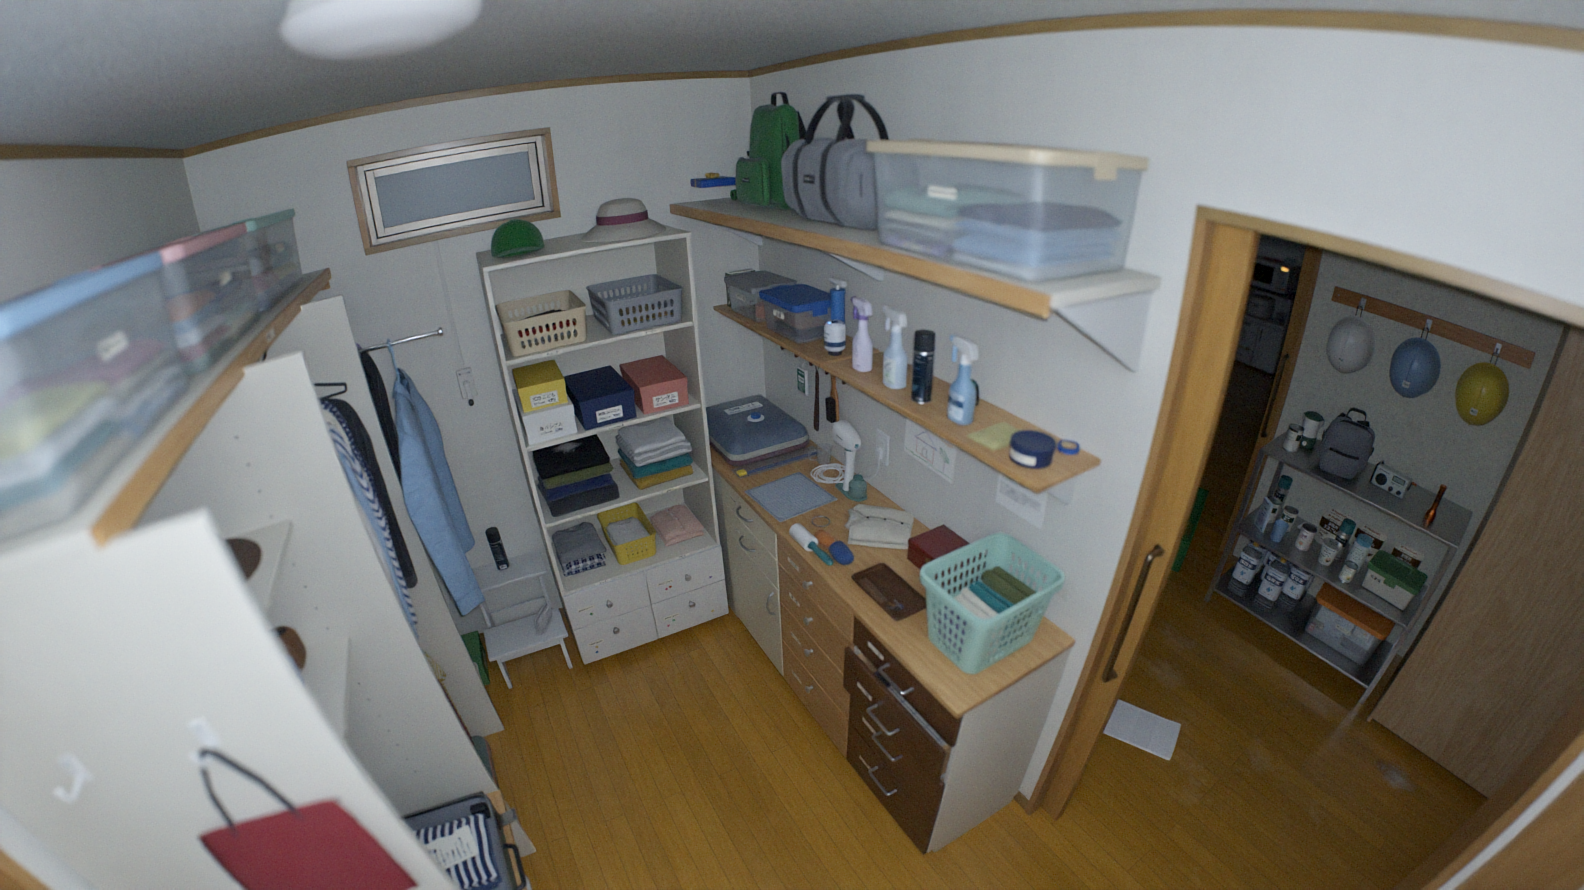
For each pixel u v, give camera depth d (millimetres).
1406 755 1832
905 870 1849
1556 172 482
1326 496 2503
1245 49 838
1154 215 1127
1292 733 2073
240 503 1074
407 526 1886
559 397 2232
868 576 1939
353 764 726
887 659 1738
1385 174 709
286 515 1135
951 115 1532
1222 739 2123
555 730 2415
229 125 1361
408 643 1394
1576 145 446
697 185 2292
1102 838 1854
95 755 523
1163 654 2579
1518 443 1618
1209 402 1177
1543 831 572
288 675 635
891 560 2010
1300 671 2348
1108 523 1455
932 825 1751
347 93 1413
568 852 1928
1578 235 479
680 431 2588
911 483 2187
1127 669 1549
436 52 1161
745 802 2122
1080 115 1199
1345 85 714
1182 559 3091
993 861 1842
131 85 680
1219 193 987
